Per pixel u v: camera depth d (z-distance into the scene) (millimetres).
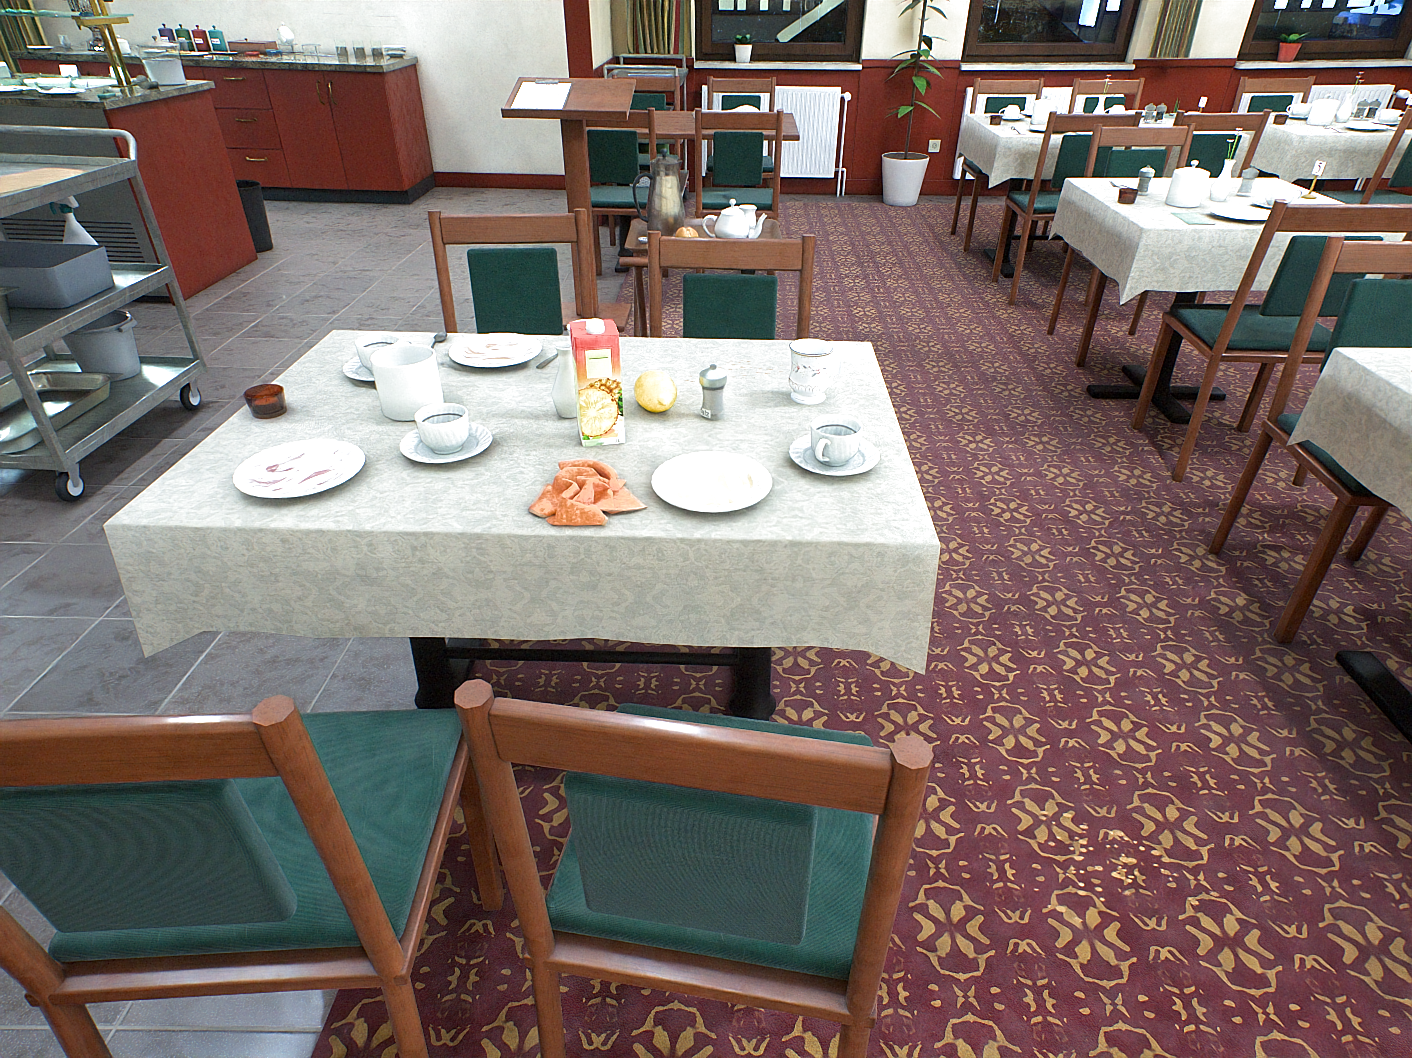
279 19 6194
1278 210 2425
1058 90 6171
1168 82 6233
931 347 3952
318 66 5709
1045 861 1661
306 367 1751
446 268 2329
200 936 1023
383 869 1093
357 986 1024
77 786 792
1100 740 1925
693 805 784
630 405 1616
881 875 798
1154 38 5942
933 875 1632
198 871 861
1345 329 2173
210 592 1318
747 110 4839
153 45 4248
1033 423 3286
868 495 1343
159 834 819
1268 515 2736
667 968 1023
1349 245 2091
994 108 5265
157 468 2924
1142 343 4006
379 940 965
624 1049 1367
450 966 1477
